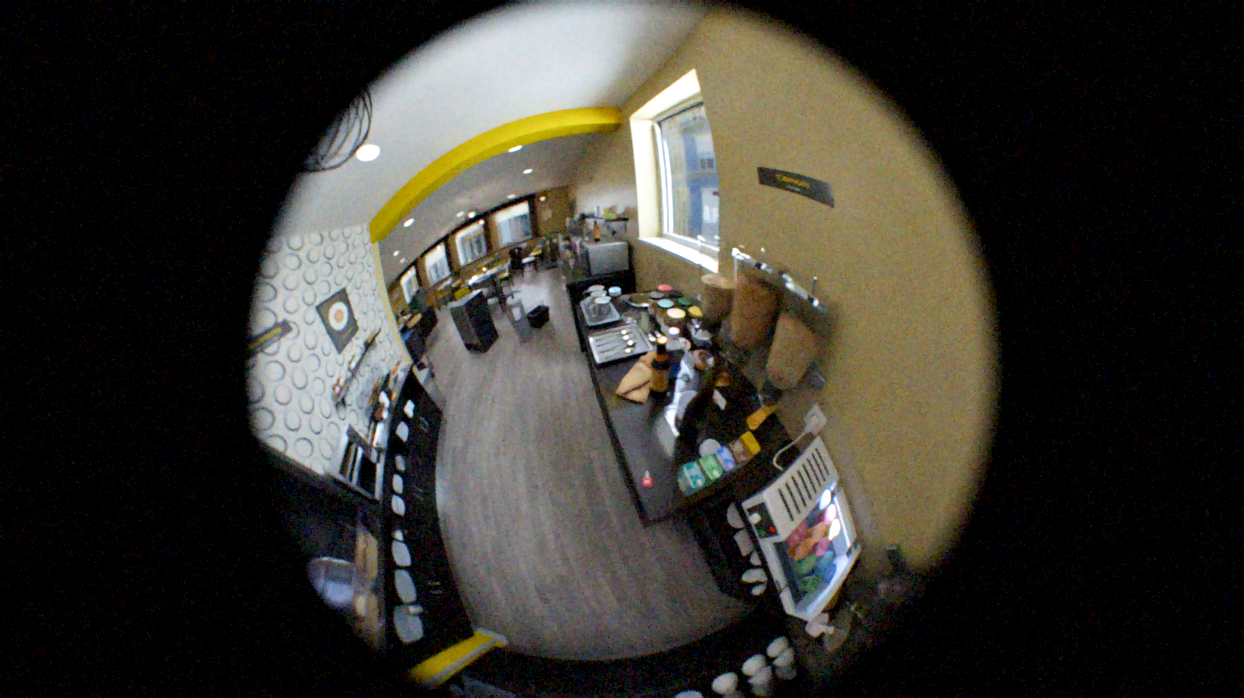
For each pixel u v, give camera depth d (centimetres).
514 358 239.0
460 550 59.5
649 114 43.3
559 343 253.4
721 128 19.7
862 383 20.7
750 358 73.5
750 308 48.5
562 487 129.3
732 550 49.8
